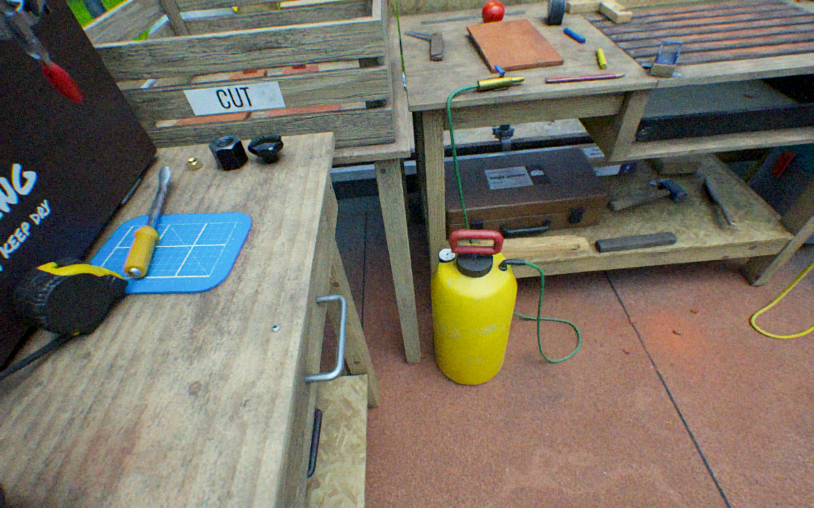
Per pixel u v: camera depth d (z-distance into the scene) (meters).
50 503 0.297
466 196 1.275
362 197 1.847
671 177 1.475
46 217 0.429
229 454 0.313
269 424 0.327
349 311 0.858
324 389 1.018
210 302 0.422
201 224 0.508
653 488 1.008
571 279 1.491
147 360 0.378
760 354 1.233
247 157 0.610
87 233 0.481
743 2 1.104
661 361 1.239
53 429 0.337
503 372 1.252
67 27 0.479
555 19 1.068
